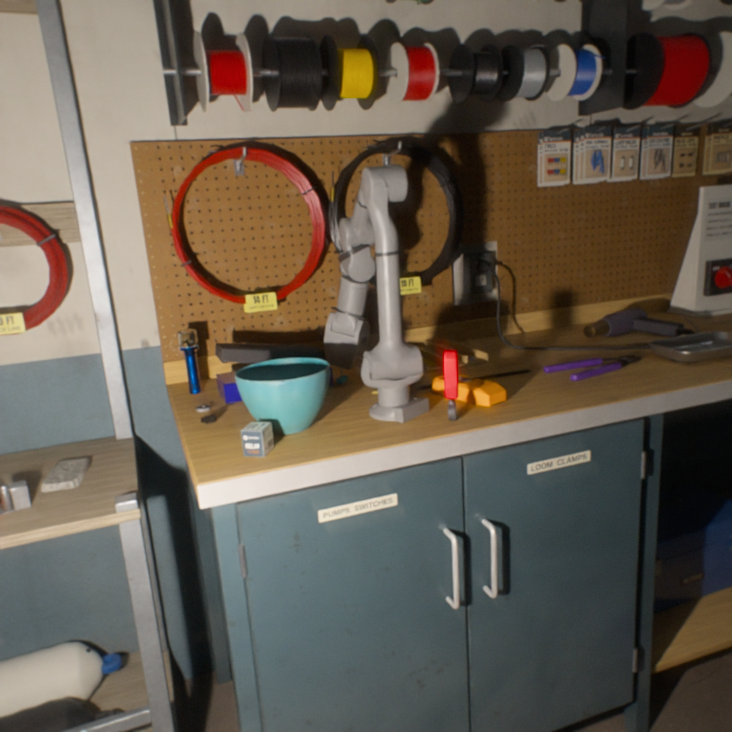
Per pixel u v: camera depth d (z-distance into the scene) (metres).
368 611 1.228
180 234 1.634
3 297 1.530
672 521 1.844
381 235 1.215
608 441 1.342
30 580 1.692
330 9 1.640
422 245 1.845
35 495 1.338
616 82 1.805
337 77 1.499
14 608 1.694
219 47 1.571
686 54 1.799
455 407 1.248
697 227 2.012
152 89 1.542
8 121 1.459
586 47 1.773
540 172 1.911
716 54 1.927
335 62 1.497
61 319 1.583
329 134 1.707
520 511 1.302
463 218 1.776
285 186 1.676
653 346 1.590
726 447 2.483
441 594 1.279
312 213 1.683
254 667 1.193
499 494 1.274
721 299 2.098
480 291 1.916
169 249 1.612
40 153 1.492
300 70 1.468
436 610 1.284
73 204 1.510
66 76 1.435
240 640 1.170
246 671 1.188
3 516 1.252
